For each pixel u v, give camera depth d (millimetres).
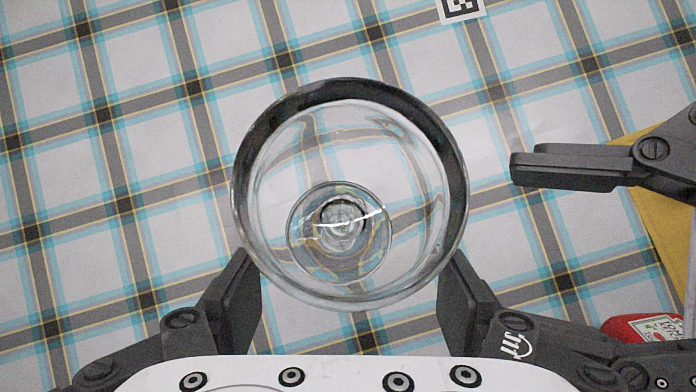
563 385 75
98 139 549
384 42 549
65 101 556
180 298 522
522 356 92
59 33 567
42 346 521
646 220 511
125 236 533
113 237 533
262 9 561
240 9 562
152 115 550
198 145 543
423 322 508
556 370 96
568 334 131
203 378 74
